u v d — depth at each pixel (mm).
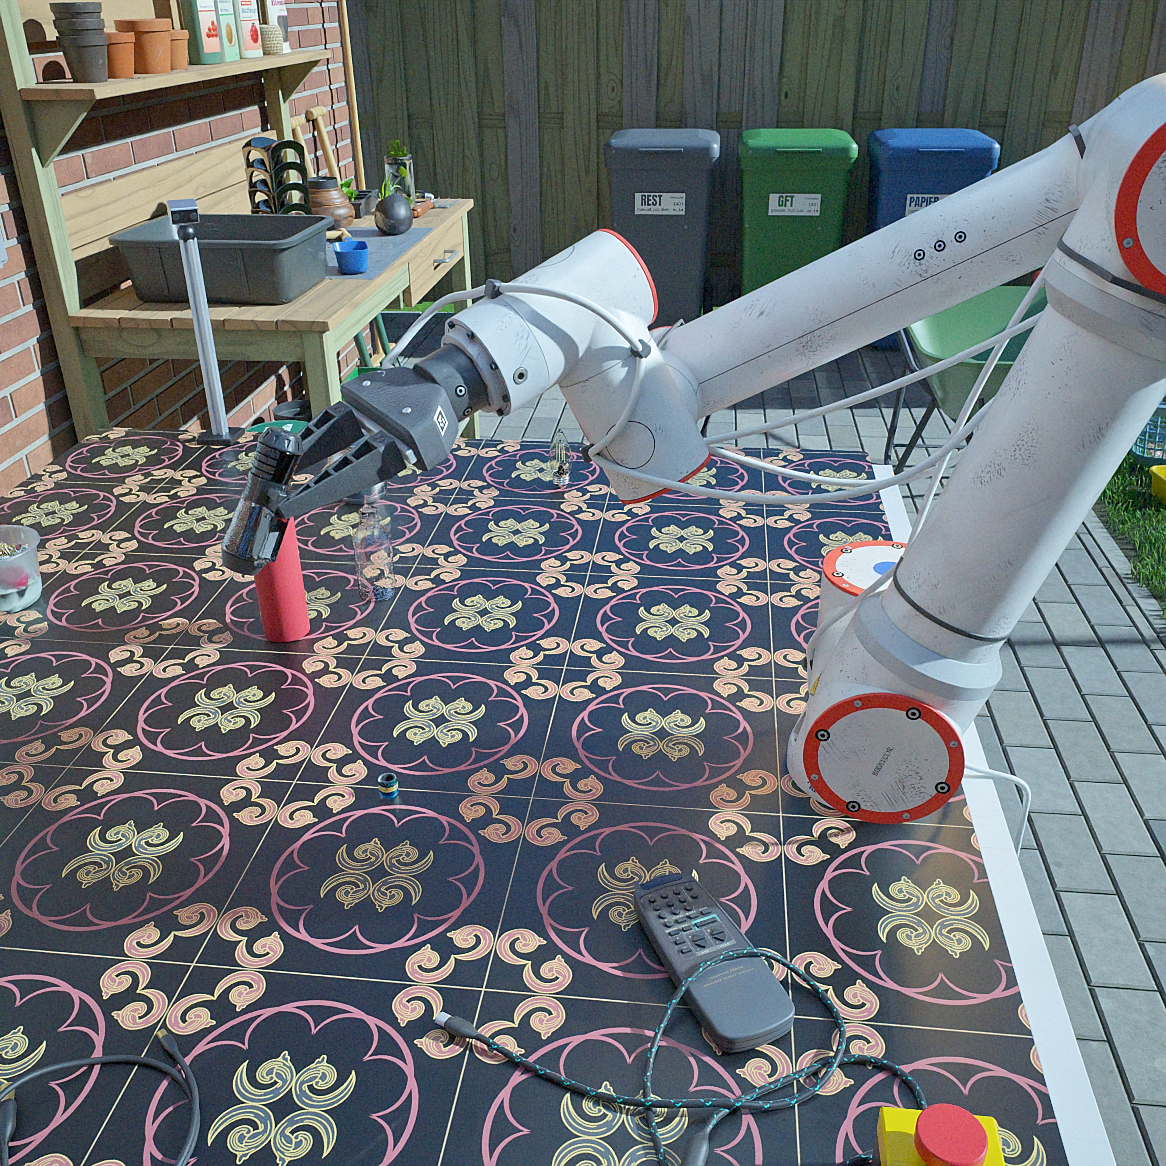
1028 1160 718
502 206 5407
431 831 1006
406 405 758
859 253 849
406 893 937
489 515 1608
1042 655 2728
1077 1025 1760
